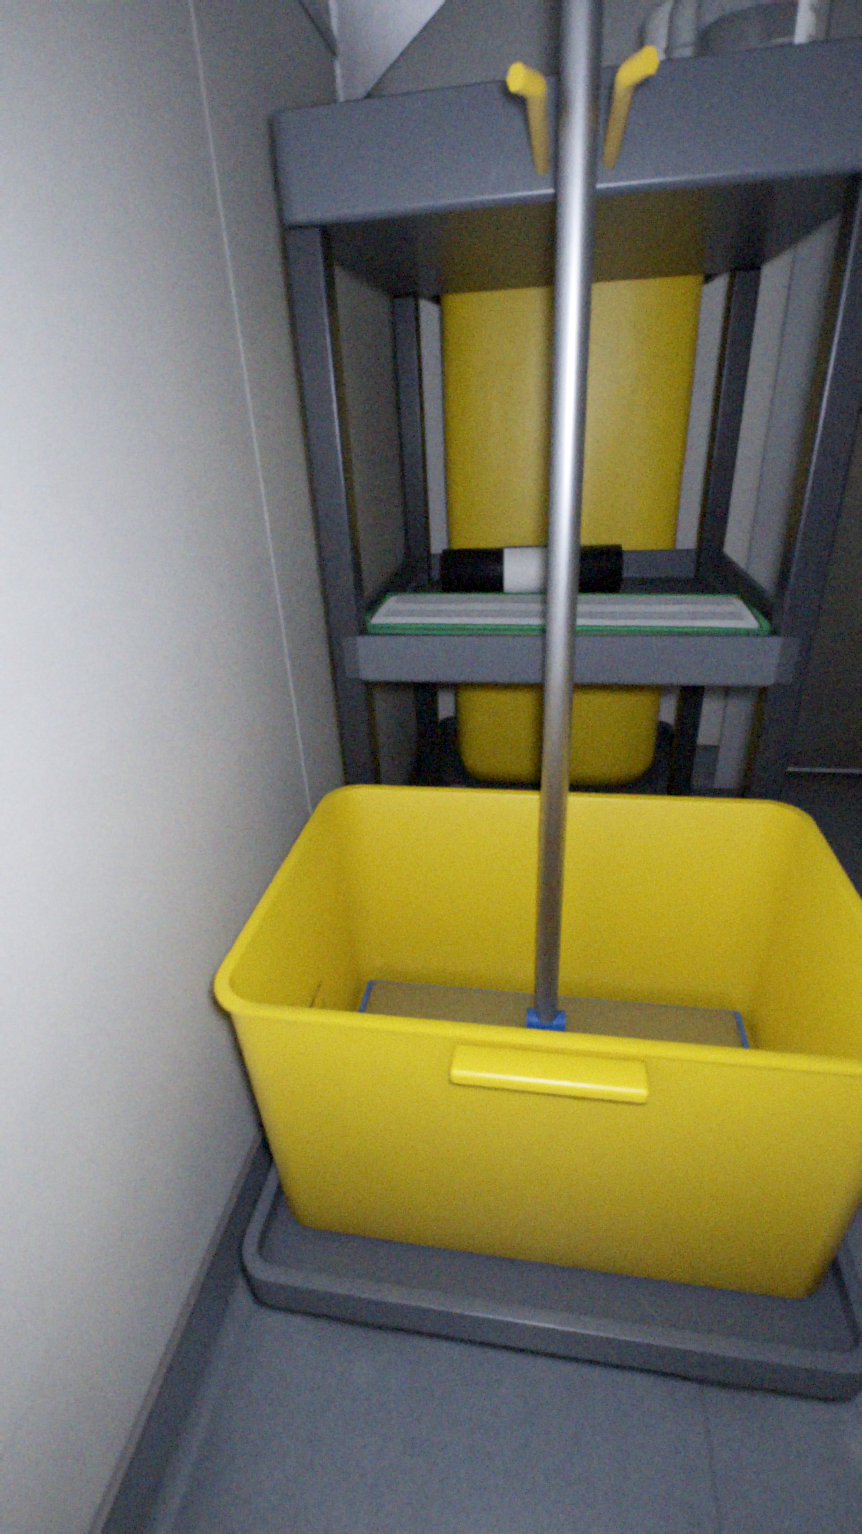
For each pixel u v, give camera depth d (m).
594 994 0.789
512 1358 0.648
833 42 0.443
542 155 0.460
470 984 0.813
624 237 0.636
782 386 1.206
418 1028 0.436
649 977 0.766
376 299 1.131
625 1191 0.490
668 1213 0.495
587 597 0.781
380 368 1.171
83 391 0.444
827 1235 0.479
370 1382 0.637
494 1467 0.581
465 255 0.677
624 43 1.047
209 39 0.581
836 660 1.476
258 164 0.682
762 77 0.457
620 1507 0.555
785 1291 0.518
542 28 1.054
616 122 0.411
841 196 0.533
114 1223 0.506
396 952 0.810
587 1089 0.410
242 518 0.677
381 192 0.519
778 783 0.686
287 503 0.788
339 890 0.734
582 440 0.468
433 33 1.077
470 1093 0.466
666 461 0.987
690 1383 0.625
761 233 0.645
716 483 0.927
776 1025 0.663
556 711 0.556
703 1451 0.583
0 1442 0.401
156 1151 0.560
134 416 0.499
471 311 0.939
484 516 1.057
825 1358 0.476
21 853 0.405
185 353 0.563
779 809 0.648
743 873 0.689
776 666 0.634
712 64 0.458
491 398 0.982
